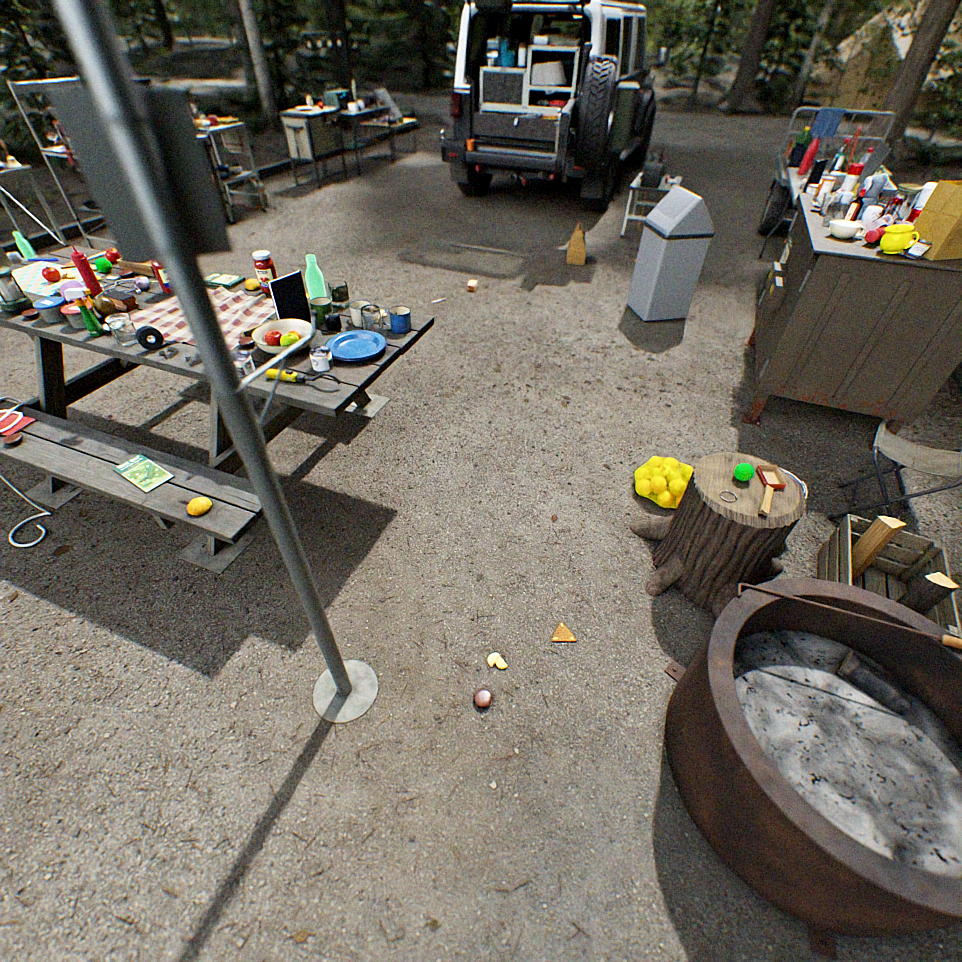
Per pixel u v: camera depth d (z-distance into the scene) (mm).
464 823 1432
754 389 3151
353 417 2864
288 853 1374
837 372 2540
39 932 1249
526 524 2281
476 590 2014
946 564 1832
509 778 1519
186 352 1878
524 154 5336
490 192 6580
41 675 1729
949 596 1741
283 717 1639
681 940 1257
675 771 1507
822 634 1612
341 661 1557
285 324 1947
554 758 1562
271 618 1906
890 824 1243
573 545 2194
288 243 5002
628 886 1334
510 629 1888
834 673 1529
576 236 4528
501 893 1319
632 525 2268
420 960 1223
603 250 5000
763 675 1521
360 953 1230
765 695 1476
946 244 2117
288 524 1103
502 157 5323
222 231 741
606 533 2249
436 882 1334
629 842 1405
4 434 1981
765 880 1264
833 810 1263
